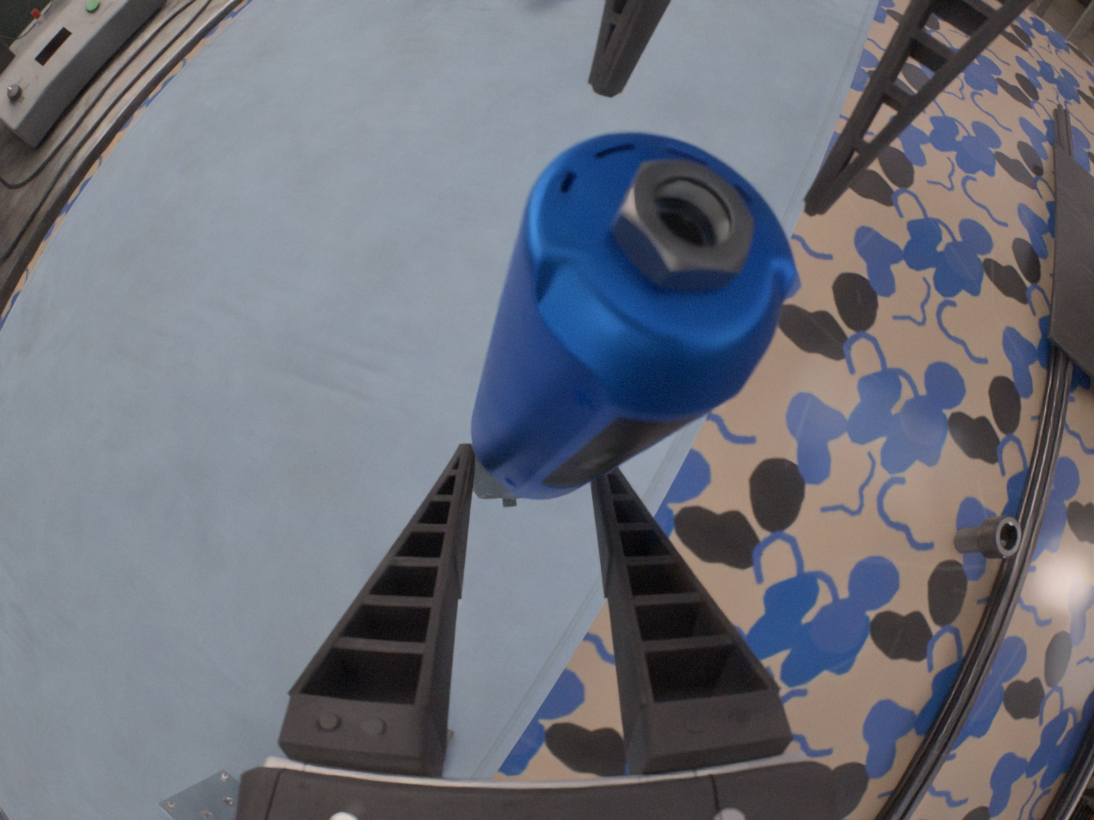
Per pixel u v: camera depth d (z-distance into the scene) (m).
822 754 0.316
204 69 0.513
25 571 0.374
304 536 0.373
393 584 0.143
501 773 0.328
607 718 0.335
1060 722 0.292
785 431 0.374
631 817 0.078
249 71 0.501
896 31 0.081
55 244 0.467
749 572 0.353
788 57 0.462
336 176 0.447
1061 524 0.338
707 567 0.356
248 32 0.524
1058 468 0.350
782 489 0.365
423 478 0.379
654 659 0.117
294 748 0.091
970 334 0.384
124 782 0.323
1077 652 0.307
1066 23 1.692
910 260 0.402
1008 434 0.361
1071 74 0.472
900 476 0.361
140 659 0.353
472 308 0.408
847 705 0.324
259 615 0.360
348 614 0.122
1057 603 0.322
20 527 0.386
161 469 0.392
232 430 0.396
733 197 0.072
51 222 0.522
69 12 0.477
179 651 0.355
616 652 0.136
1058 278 0.364
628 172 0.077
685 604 0.129
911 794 0.282
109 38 0.545
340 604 0.361
